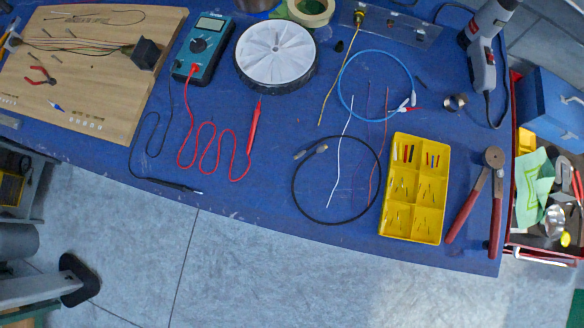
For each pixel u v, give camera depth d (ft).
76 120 1.667
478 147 1.669
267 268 4.370
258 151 1.668
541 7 1.583
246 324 4.165
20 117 1.752
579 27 1.493
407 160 1.644
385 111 1.722
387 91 1.746
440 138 1.682
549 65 2.122
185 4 1.933
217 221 4.536
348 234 1.561
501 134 1.690
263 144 1.677
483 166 1.561
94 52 1.790
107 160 1.663
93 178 4.698
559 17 1.553
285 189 1.619
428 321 4.122
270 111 1.723
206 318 4.182
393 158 1.635
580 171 2.153
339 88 1.740
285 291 4.287
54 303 4.012
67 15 1.902
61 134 1.709
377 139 1.681
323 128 1.697
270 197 1.609
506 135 1.689
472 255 1.517
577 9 1.309
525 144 2.211
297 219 1.582
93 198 4.615
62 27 1.872
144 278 4.315
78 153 1.676
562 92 1.906
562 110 1.864
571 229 2.021
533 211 2.069
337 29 1.861
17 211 4.025
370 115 1.715
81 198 4.614
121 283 4.285
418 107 1.716
